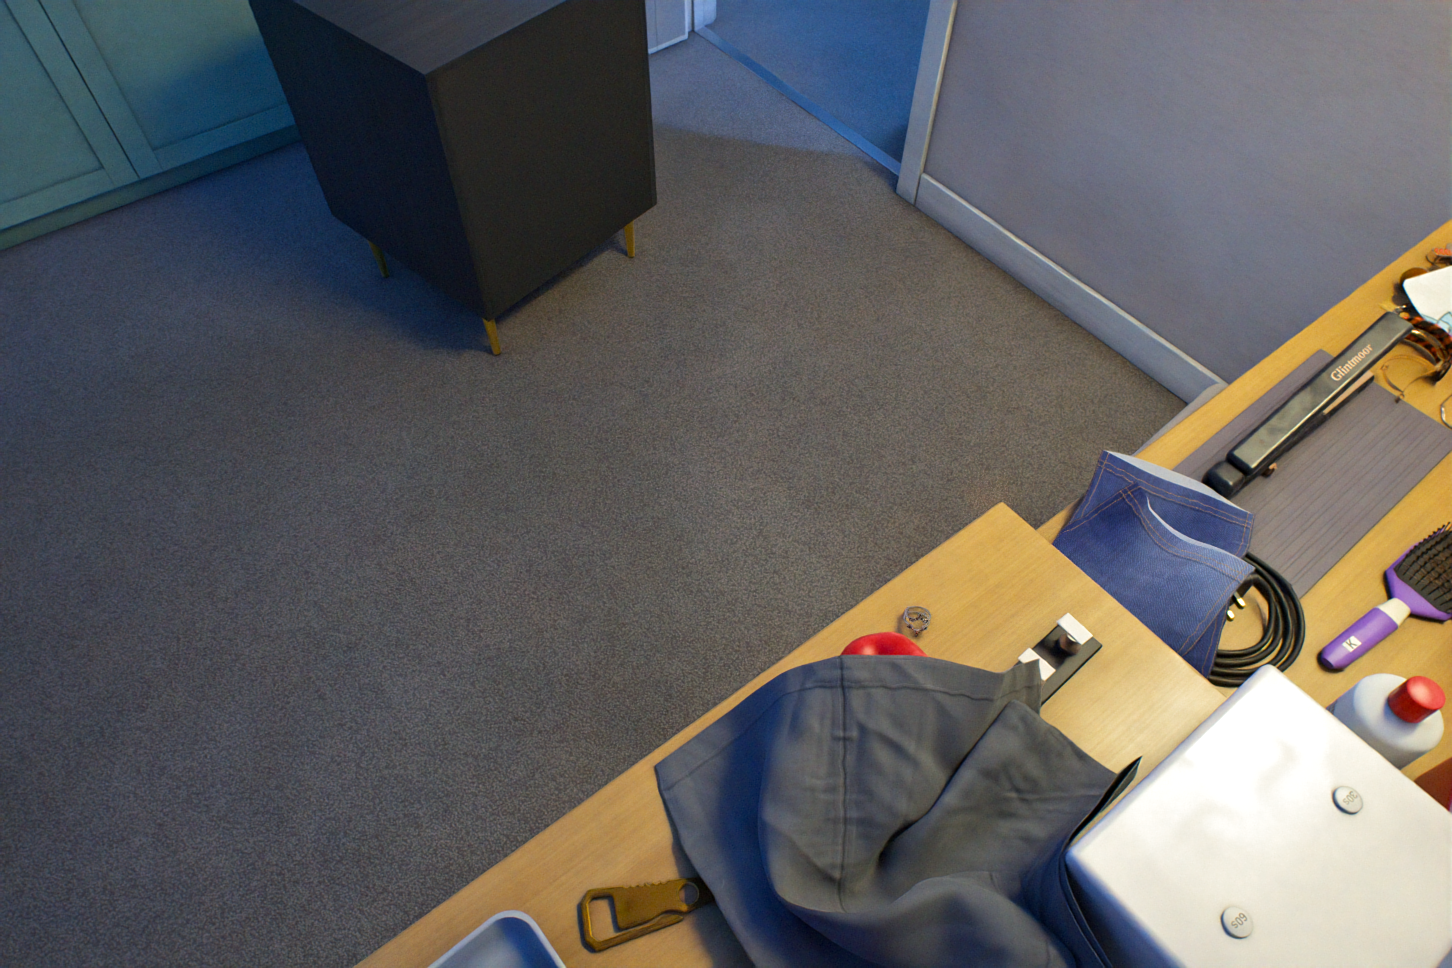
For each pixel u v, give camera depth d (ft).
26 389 6.657
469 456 6.382
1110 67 5.995
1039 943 1.837
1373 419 3.420
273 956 4.599
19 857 4.844
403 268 7.445
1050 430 6.602
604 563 5.914
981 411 6.692
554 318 7.154
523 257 6.310
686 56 9.279
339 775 5.115
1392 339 3.237
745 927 1.930
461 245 5.934
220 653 5.517
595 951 1.980
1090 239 6.782
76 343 6.920
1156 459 3.311
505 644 5.581
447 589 5.788
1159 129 5.940
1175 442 3.357
